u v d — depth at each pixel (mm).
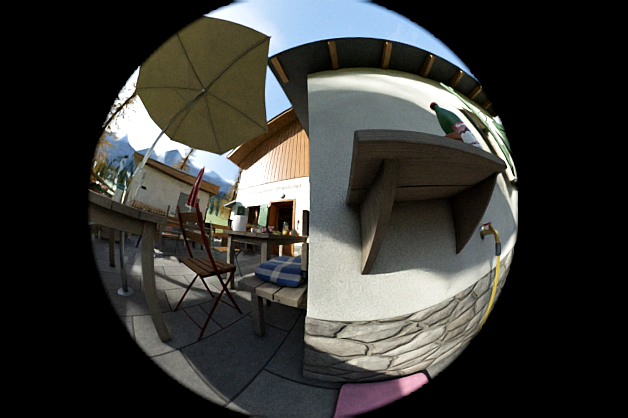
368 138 92
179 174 2582
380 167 127
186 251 1763
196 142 1267
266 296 389
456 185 113
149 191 1544
